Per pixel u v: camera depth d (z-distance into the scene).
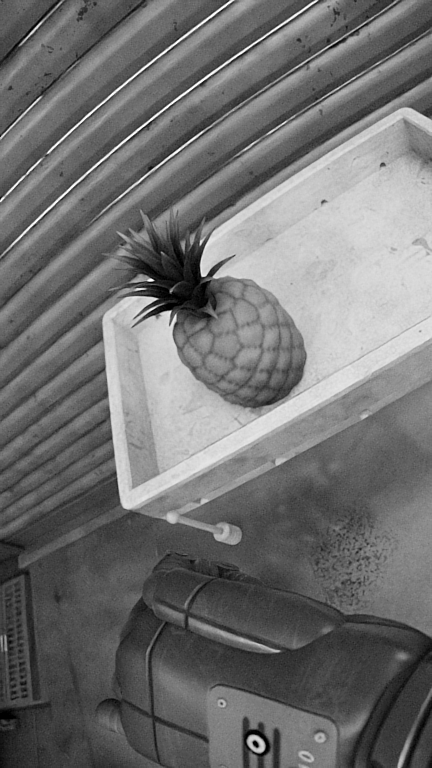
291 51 0.586
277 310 0.408
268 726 0.104
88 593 1.473
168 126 0.653
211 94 0.624
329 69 0.618
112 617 1.384
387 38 0.586
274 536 0.446
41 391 1.081
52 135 0.619
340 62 0.610
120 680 0.137
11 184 0.667
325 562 0.404
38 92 0.563
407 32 0.581
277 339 0.404
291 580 0.416
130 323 0.678
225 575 0.181
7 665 1.553
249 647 0.120
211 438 0.526
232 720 0.110
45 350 0.989
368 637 0.108
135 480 0.500
